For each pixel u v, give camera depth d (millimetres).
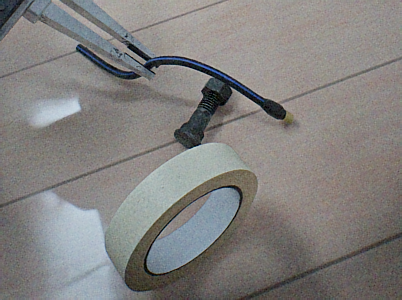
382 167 446
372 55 518
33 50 580
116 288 413
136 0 608
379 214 422
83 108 523
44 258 435
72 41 581
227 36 557
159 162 476
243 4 582
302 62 524
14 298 418
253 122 489
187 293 404
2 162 497
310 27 550
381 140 461
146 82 533
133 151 486
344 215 425
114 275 419
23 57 575
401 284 389
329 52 527
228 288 402
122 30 478
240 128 487
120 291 411
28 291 420
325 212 429
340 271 400
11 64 571
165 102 515
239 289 401
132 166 477
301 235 420
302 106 493
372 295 387
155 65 470
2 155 501
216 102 488
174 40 563
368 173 444
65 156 492
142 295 407
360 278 395
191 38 562
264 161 463
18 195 473
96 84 540
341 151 460
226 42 552
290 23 557
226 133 485
